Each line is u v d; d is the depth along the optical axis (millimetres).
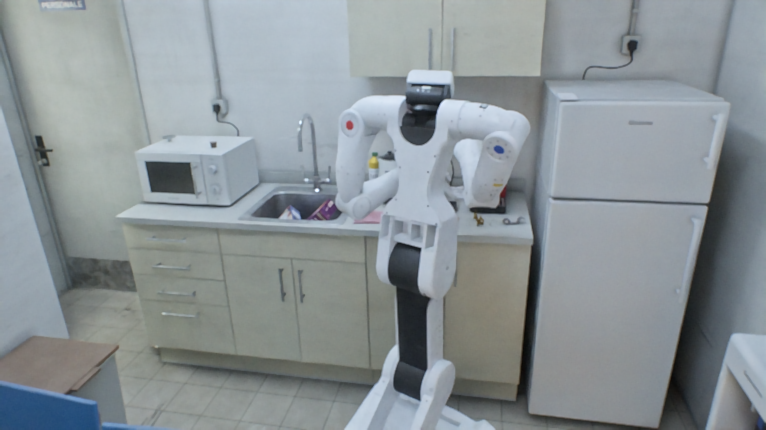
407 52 2148
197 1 2563
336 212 2647
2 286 1875
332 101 2617
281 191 2681
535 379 2252
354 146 1538
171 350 2782
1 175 1851
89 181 3279
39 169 3313
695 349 2332
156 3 2608
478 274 2185
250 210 2429
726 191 2110
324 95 2613
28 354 1885
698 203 1873
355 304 2363
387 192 1689
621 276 2002
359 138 1528
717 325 2133
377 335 2403
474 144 1717
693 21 2181
